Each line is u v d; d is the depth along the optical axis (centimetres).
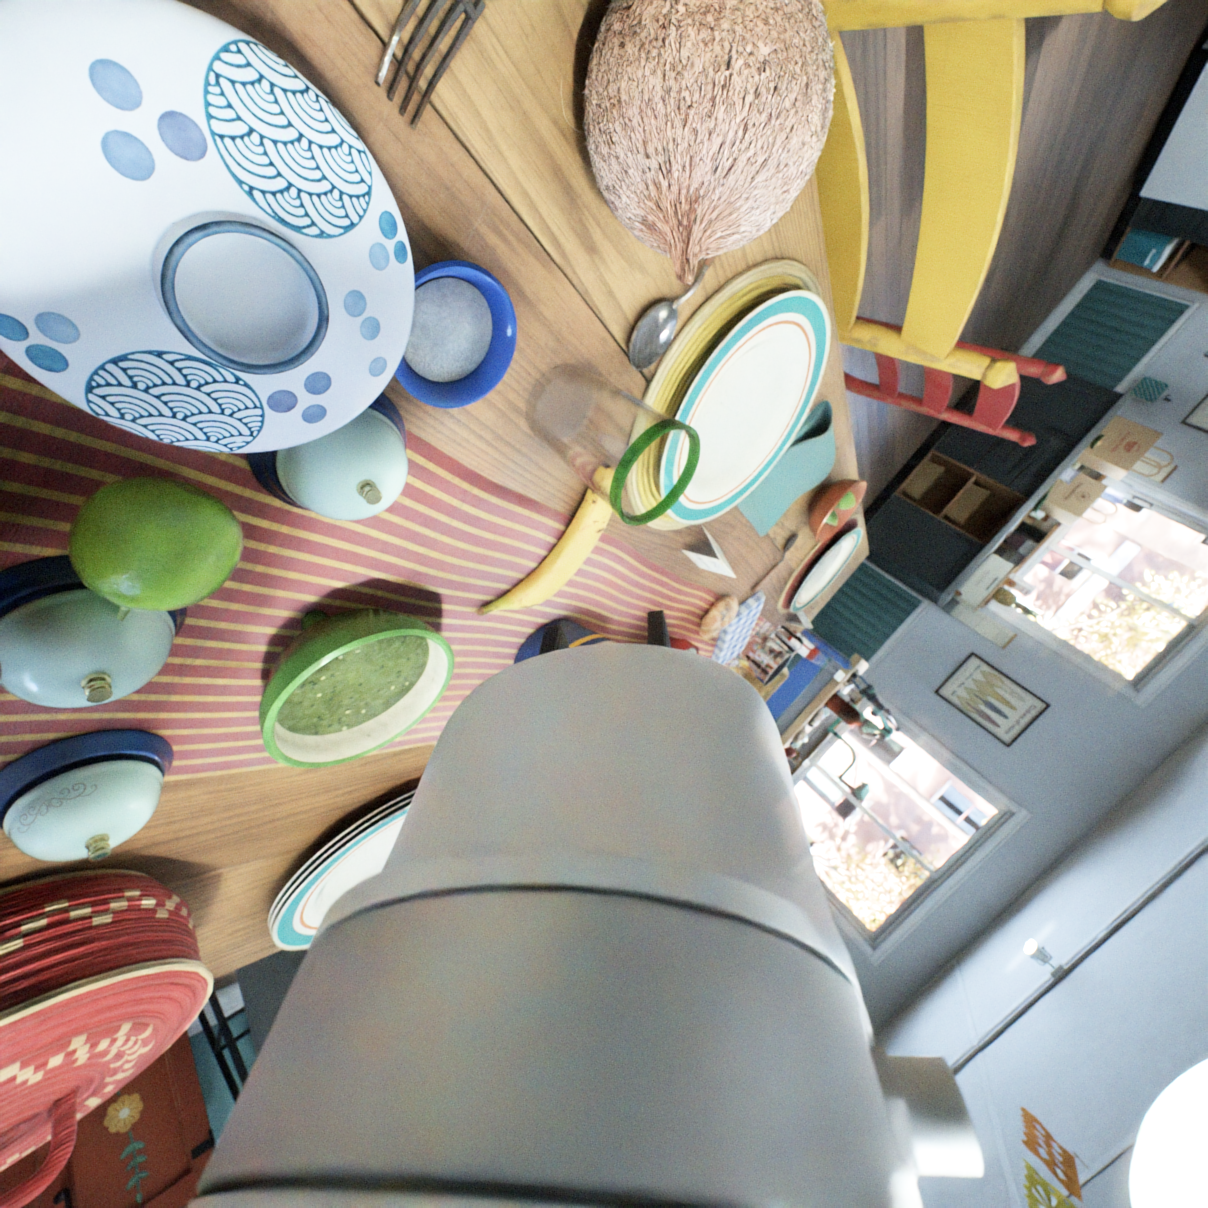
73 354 14.1
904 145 169.9
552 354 35.8
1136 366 413.0
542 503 44.2
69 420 21.4
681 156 22.4
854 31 128.7
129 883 36.4
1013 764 403.3
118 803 29.6
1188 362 399.5
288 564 32.1
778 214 26.1
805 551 109.8
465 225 27.1
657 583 69.6
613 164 24.2
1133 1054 215.1
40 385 20.3
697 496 57.7
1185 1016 209.0
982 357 61.8
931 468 419.3
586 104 24.9
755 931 5.3
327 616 35.1
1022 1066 259.7
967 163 43.5
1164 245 391.3
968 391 418.4
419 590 40.9
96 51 11.6
